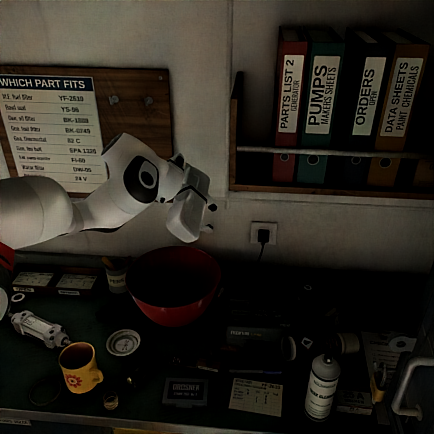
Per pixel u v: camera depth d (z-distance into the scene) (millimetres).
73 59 1099
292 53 823
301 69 838
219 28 1026
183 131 1178
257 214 1303
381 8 971
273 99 1107
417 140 966
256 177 999
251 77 1082
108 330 1243
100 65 1101
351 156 927
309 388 970
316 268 1395
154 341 1208
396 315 1301
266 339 1157
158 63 1084
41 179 657
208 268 1324
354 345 1134
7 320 1275
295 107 880
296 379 1101
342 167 951
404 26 987
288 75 846
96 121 1167
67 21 1050
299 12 991
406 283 1362
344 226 1297
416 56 806
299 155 937
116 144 863
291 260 1386
